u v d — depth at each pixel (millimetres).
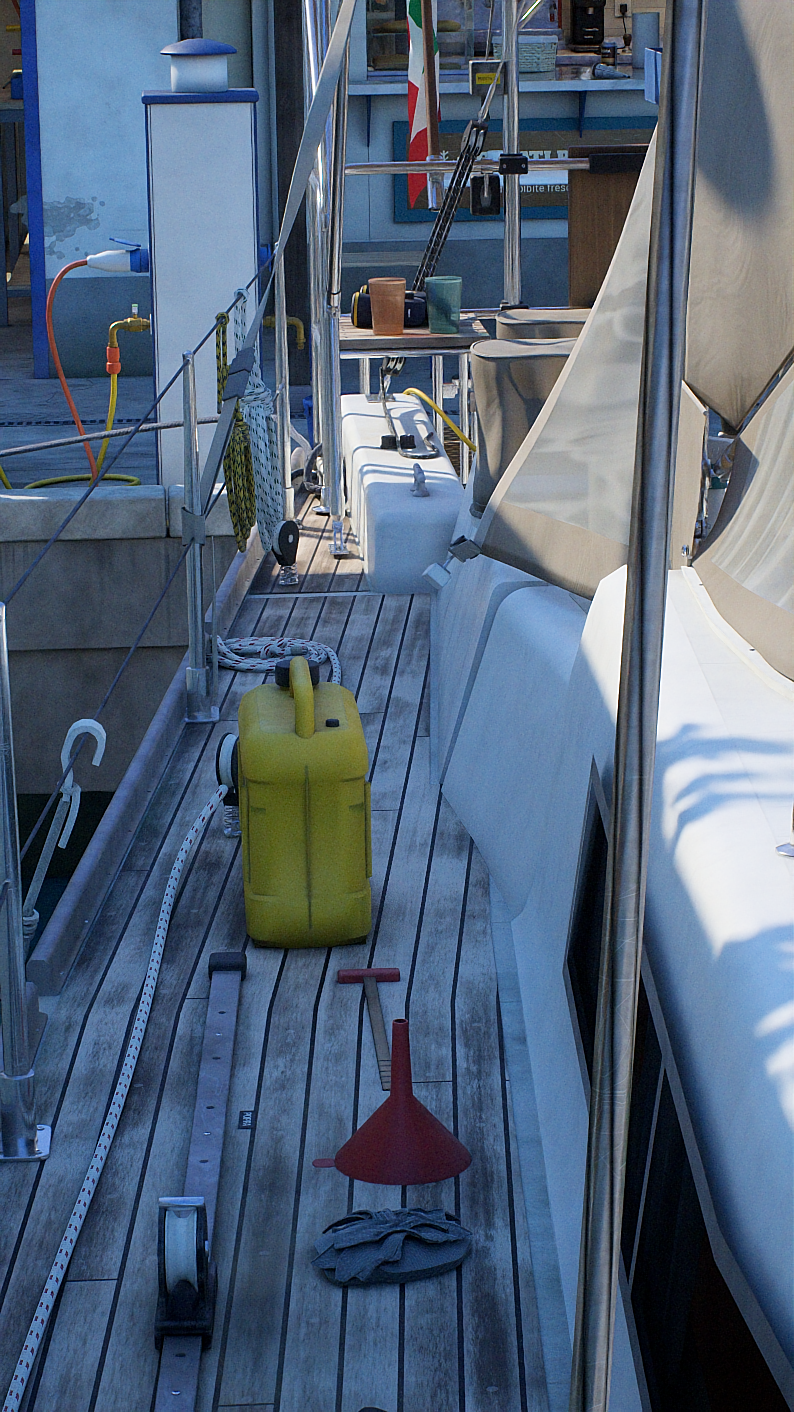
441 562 6029
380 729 5054
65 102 12361
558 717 4207
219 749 4460
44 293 12505
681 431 4033
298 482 7132
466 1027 3731
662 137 650
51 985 3876
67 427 11422
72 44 12316
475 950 4000
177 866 4268
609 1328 694
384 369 7280
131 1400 2822
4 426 11458
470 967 3938
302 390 11643
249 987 3879
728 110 3929
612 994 679
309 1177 3305
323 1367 2879
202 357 9747
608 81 13653
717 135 3960
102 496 9409
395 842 4457
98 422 11497
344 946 4023
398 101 13873
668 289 654
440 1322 2966
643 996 3992
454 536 5950
